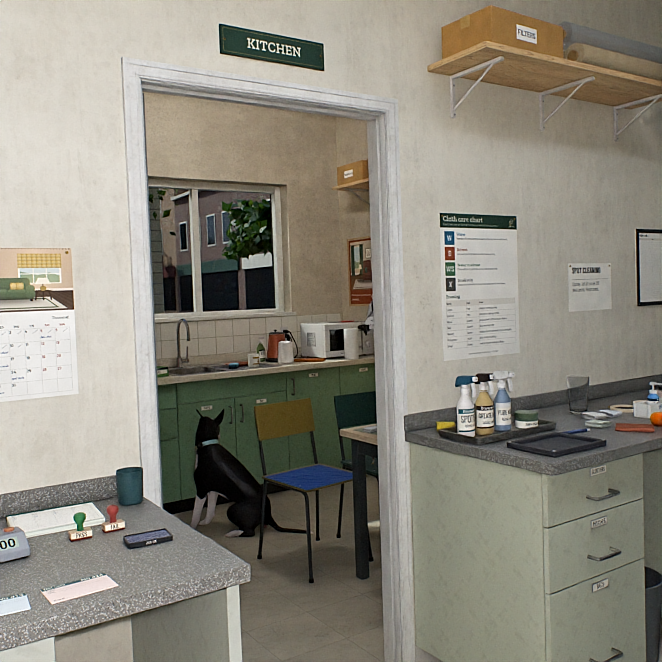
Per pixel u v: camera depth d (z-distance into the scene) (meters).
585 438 2.317
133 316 2.056
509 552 2.242
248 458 4.944
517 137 2.932
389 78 2.561
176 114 5.260
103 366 2.016
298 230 5.853
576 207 3.147
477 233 2.812
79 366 1.979
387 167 2.557
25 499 1.889
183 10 2.129
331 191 6.026
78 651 1.991
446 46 2.617
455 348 2.757
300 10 2.352
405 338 2.622
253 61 2.260
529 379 2.996
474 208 2.804
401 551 2.615
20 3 1.881
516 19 2.518
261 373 4.956
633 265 3.385
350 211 5.932
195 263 5.483
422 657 2.675
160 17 2.091
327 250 6.013
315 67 2.378
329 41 2.417
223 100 2.254
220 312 5.601
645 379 3.419
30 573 1.471
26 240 1.898
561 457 2.135
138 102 2.046
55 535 1.707
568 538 2.166
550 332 3.065
